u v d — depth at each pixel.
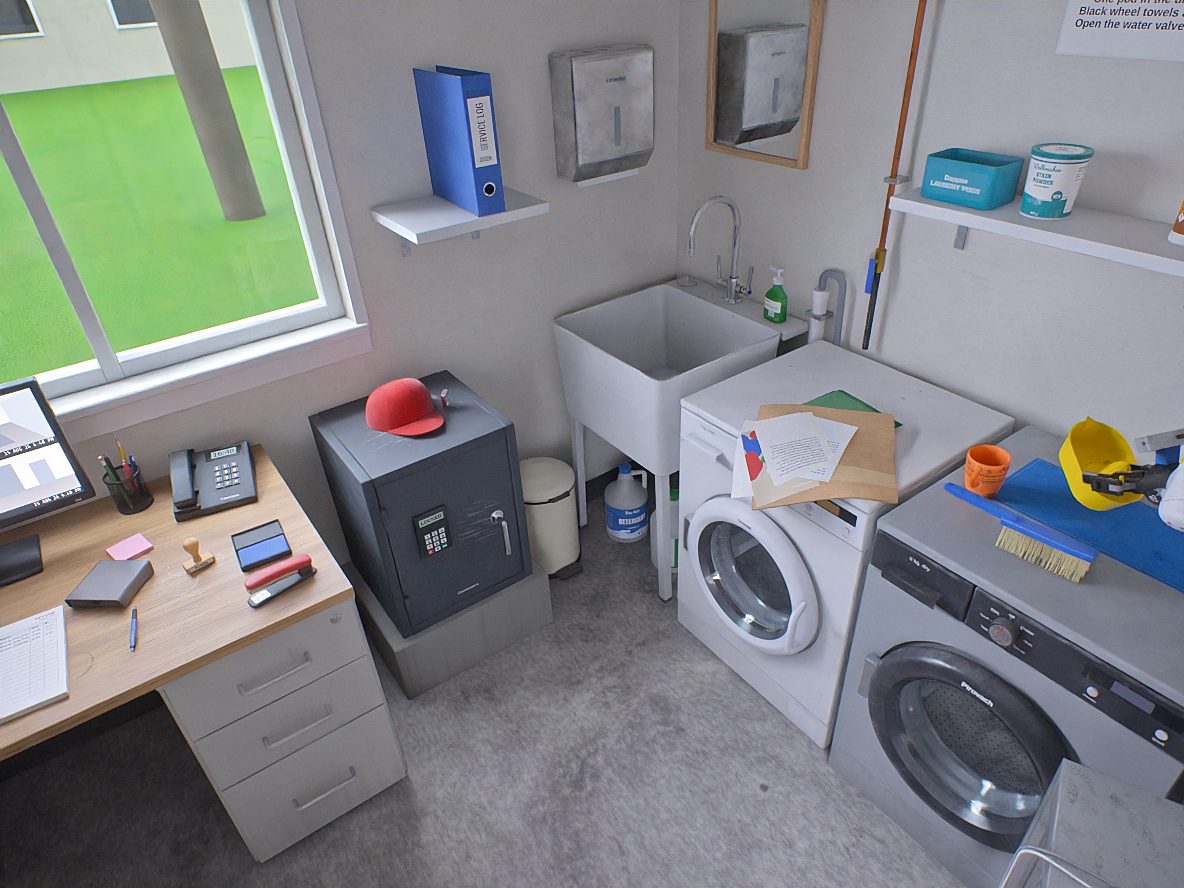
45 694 1.374
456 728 2.148
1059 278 1.668
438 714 2.191
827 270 2.139
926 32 1.712
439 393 2.201
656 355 2.731
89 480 1.731
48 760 2.127
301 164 1.917
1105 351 1.644
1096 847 1.071
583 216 2.408
